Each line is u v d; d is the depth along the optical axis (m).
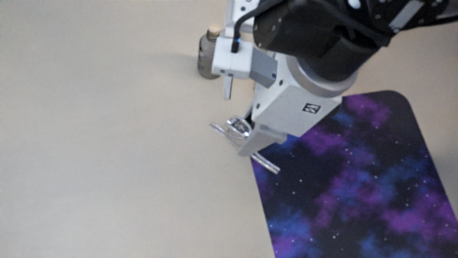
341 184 0.871
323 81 0.593
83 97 0.914
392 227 0.845
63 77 0.929
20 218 0.820
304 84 0.596
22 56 0.942
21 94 0.910
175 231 0.825
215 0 1.018
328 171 0.880
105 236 0.815
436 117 0.936
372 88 0.954
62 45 0.956
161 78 0.939
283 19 0.523
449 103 0.949
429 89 0.959
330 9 0.511
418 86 0.961
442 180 0.885
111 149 0.877
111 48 0.959
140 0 1.008
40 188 0.842
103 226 0.822
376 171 0.885
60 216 0.825
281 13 0.524
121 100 0.916
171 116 0.908
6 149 0.867
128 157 0.872
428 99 0.950
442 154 0.906
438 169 0.894
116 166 0.865
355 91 0.949
